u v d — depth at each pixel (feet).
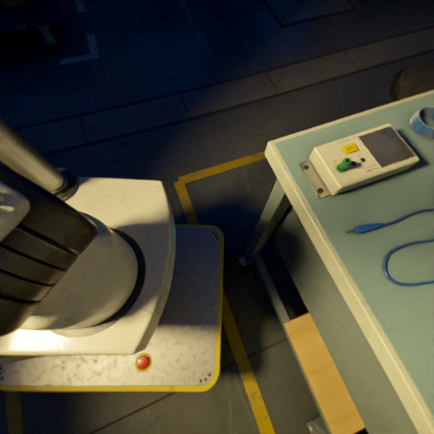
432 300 1.172
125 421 3.020
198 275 2.779
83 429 2.981
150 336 1.664
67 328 1.329
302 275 2.274
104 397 3.102
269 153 1.545
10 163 1.453
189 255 2.865
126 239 1.708
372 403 1.857
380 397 1.724
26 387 2.349
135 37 5.720
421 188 1.407
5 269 0.783
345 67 5.575
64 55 5.400
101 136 4.621
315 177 1.406
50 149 4.465
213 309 2.647
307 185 1.391
